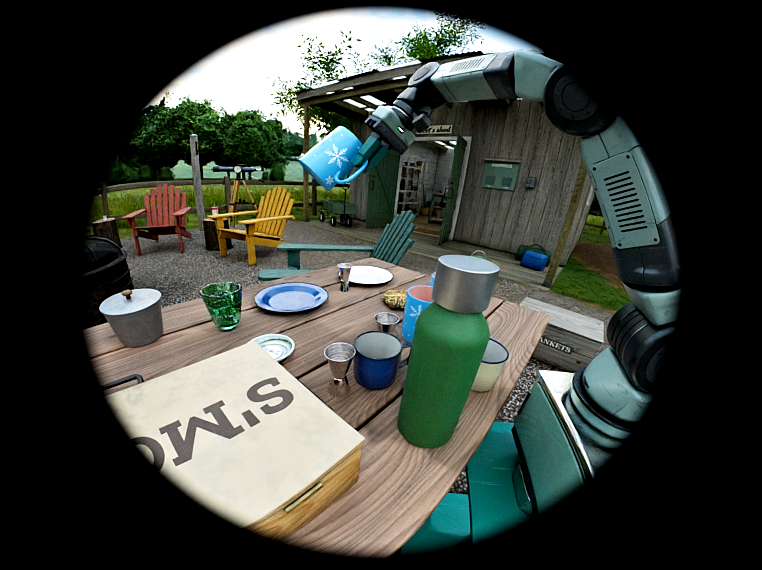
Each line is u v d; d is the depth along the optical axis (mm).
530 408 455
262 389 310
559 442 346
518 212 4384
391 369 432
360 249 2016
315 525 240
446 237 5152
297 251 1933
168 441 223
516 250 4582
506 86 329
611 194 271
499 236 4711
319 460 233
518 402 1342
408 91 468
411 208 8386
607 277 3820
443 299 269
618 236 282
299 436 256
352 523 247
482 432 377
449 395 298
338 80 4219
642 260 266
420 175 8759
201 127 29899
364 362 423
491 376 438
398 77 3863
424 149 8422
